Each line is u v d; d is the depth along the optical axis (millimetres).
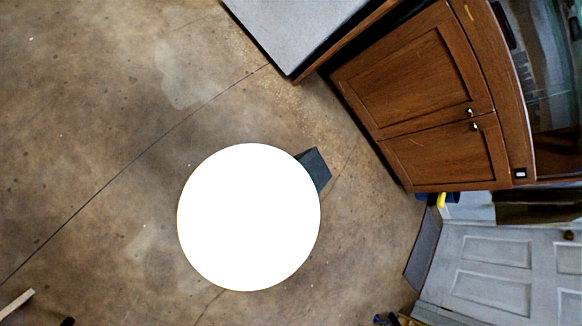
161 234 522
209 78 710
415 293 1188
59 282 314
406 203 1263
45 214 335
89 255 383
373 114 952
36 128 352
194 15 710
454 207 1432
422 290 1226
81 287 345
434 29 525
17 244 273
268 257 287
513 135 543
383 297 991
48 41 384
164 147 583
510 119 523
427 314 1044
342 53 1185
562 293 562
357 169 1045
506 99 498
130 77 545
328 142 969
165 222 538
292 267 308
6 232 263
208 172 272
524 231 956
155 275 477
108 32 508
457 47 507
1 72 296
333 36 693
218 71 735
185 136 628
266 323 622
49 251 320
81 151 428
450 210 1486
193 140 642
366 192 1052
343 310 823
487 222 1234
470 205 1296
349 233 934
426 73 646
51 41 390
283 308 675
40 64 368
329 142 973
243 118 760
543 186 786
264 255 285
